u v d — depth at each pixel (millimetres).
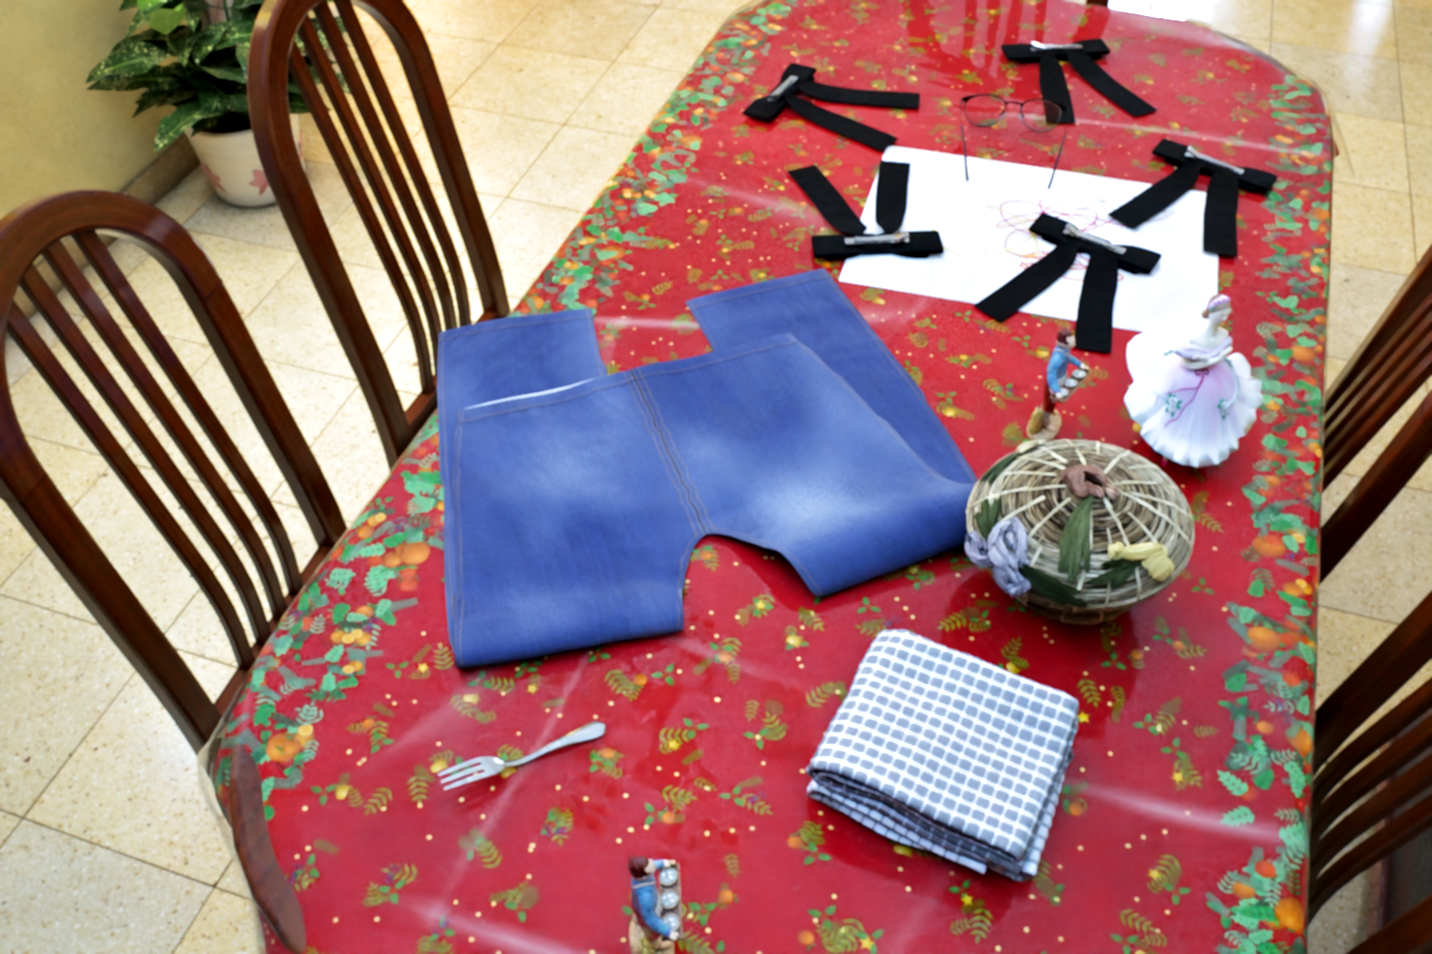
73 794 1842
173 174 2927
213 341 1308
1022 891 934
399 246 1585
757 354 1346
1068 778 999
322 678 1070
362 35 1481
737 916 923
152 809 1825
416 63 1568
